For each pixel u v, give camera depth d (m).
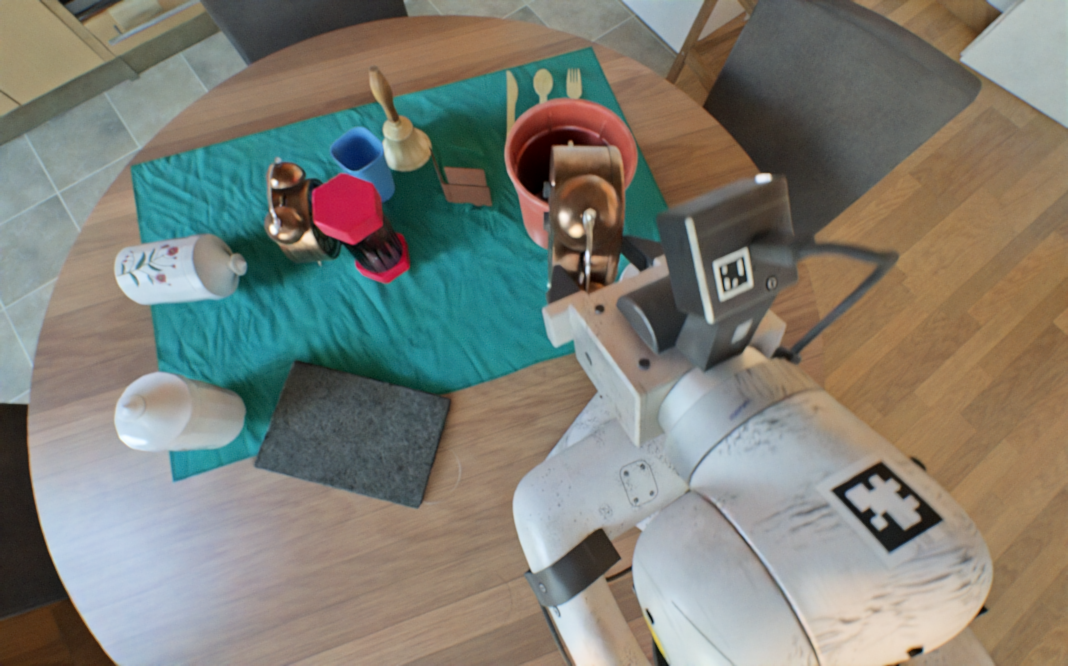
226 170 0.726
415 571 0.577
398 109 0.761
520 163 0.609
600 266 0.330
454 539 0.588
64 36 1.438
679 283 0.176
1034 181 1.622
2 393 1.380
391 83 0.776
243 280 0.677
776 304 0.679
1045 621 1.251
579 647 0.311
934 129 0.723
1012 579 1.278
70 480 0.601
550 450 0.619
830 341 1.455
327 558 0.580
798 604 0.147
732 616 0.149
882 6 1.830
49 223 1.531
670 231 0.167
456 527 0.591
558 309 0.274
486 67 0.788
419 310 0.668
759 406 0.186
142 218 0.702
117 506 0.593
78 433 0.617
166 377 0.526
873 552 0.147
